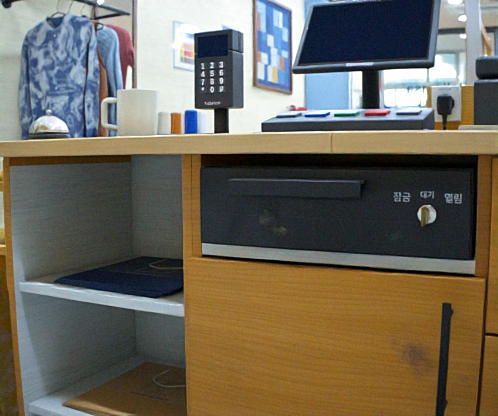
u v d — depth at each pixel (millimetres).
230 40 1118
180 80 4233
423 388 819
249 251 946
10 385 1319
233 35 1121
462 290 787
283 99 5849
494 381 774
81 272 1246
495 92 943
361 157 1265
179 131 3964
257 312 927
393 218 824
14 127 2904
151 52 3911
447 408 805
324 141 847
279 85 5722
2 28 2793
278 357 917
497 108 944
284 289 904
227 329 953
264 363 928
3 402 1304
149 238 1522
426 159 1204
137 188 1528
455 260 806
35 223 1243
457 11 7110
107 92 2812
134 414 1162
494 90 944
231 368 955
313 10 1183
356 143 826
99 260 1433
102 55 2805
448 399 804
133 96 1146
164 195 1492
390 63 1039
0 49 2792
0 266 1298
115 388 1298
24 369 1217
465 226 781
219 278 953
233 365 953
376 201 833
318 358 887
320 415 892
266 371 928
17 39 2885
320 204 870
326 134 845
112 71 2772
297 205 886
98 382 1363
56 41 2712
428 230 803
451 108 1260
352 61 1073
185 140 948
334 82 7115
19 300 1205
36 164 1241
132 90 1145
